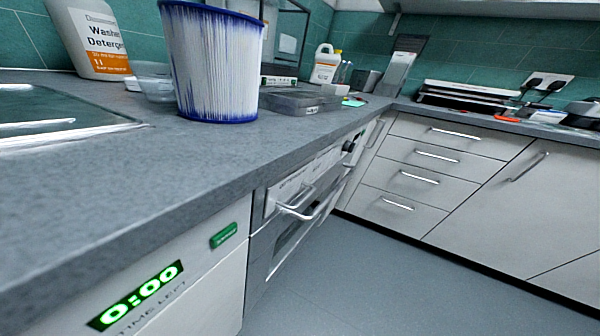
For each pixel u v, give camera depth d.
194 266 0.199
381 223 1.167
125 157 0.150
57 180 0.117
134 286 0.143
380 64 1.236
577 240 0.774
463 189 0.866
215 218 0.187
